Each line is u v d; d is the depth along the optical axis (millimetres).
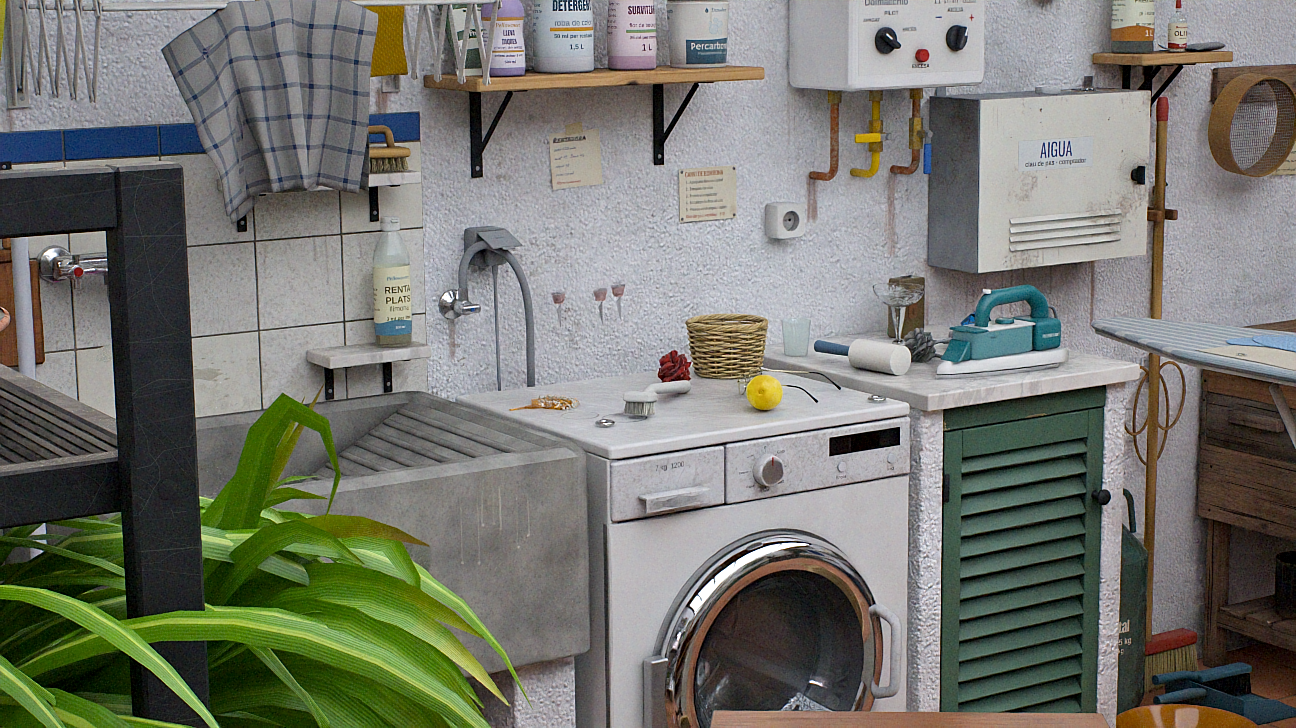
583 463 3362
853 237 4332
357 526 1088
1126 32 4535
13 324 3411
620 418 3613
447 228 3840
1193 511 4978
